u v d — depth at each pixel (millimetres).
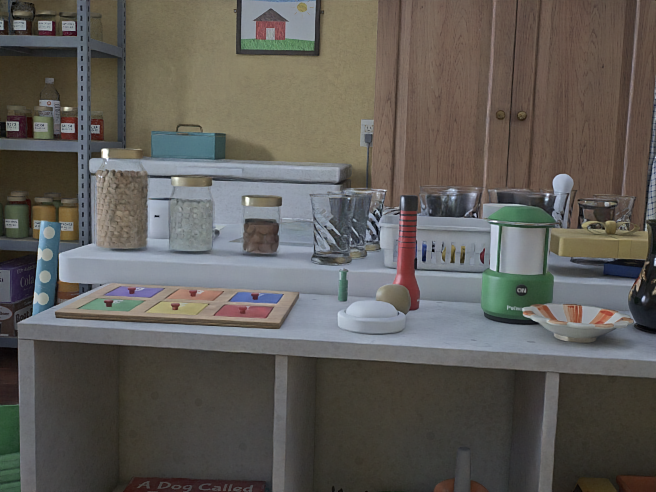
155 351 1346
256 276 1322
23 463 1075
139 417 1364
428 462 1315
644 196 2843
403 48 2882
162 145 3365
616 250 1279
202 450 1358
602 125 2831
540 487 1000
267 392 1332
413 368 1299
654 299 1084
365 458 1327
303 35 3482
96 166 3028
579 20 2796
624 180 2847
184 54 3559
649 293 1091
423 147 2912
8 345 3359
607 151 2839
